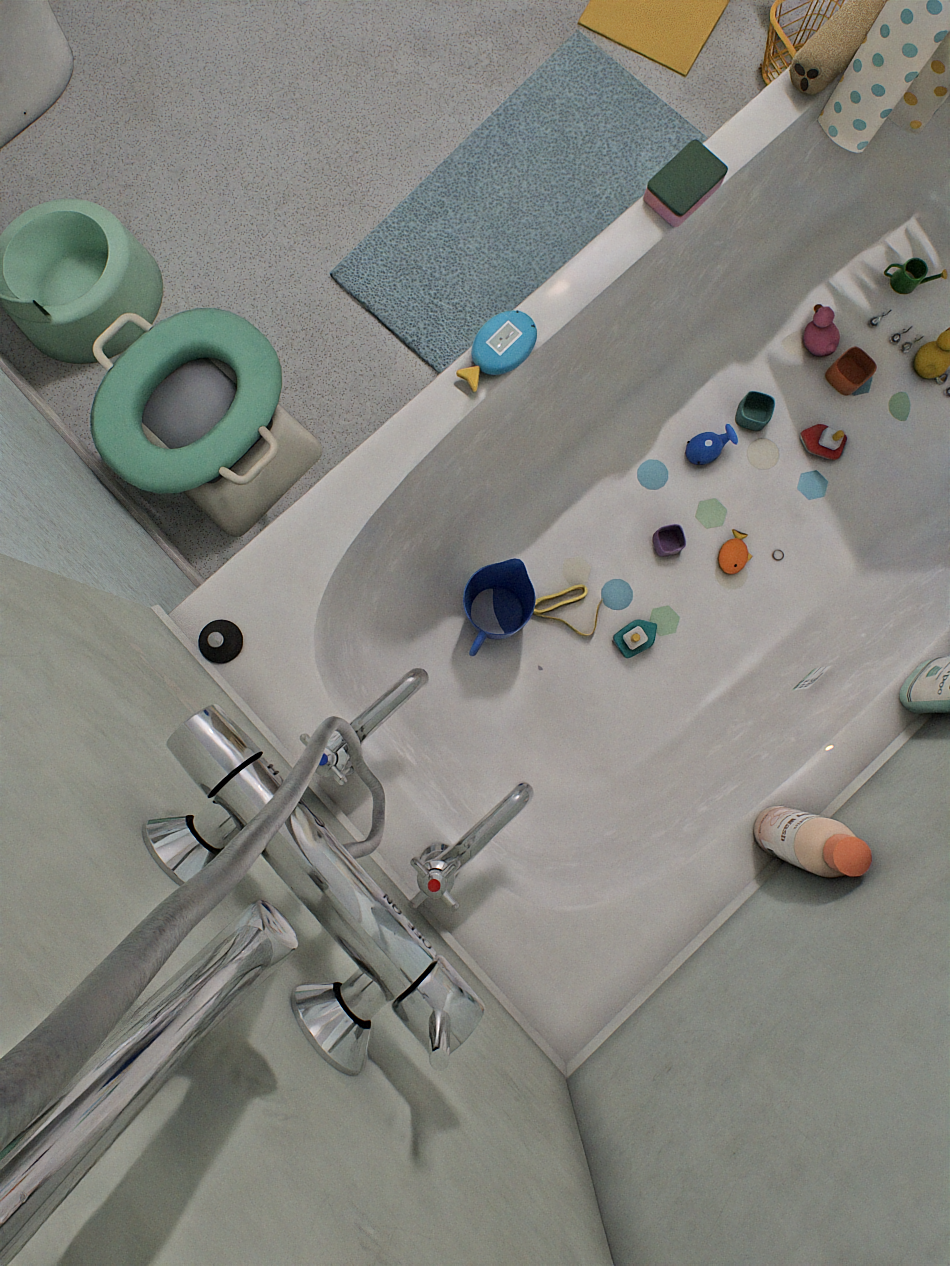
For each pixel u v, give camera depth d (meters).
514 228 1.635
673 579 1.422
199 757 0.505
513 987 0.957
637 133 1.660
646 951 0.961
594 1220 0.646
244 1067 0.397
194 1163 0.317
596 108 1.667
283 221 1.648
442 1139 0.525
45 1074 0.151
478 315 1.613
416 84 1.684
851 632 1.254
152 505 1.576
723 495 1.441
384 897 0.512
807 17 1.699
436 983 0.491
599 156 1.654
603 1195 0.695
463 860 0.880
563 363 1.169
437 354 1.597
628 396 1.448
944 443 1.446
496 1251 0.469
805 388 1.464
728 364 1.468
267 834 0.346
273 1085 0.407
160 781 0.592
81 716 0.562
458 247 1.631
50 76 1.632
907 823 0.818
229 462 1.394
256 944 0.328
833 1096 0.581
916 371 1.457
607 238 1.073
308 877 0.497
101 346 1.417
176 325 1.415
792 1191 0.537
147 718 0.675
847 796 0.975
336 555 1.023
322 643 1.032
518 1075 0.780
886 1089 0.548
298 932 0.591
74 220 1.521
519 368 1.062
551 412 1.298
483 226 1.636
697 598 1.418
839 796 0.980
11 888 0.353
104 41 1.699
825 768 0.987
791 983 0.741
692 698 1.391
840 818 0.945
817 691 1.164
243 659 1.006
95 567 0.949
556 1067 0.932
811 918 0.809
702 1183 0.611
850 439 1.452
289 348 1.614
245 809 0.502
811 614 1.396
